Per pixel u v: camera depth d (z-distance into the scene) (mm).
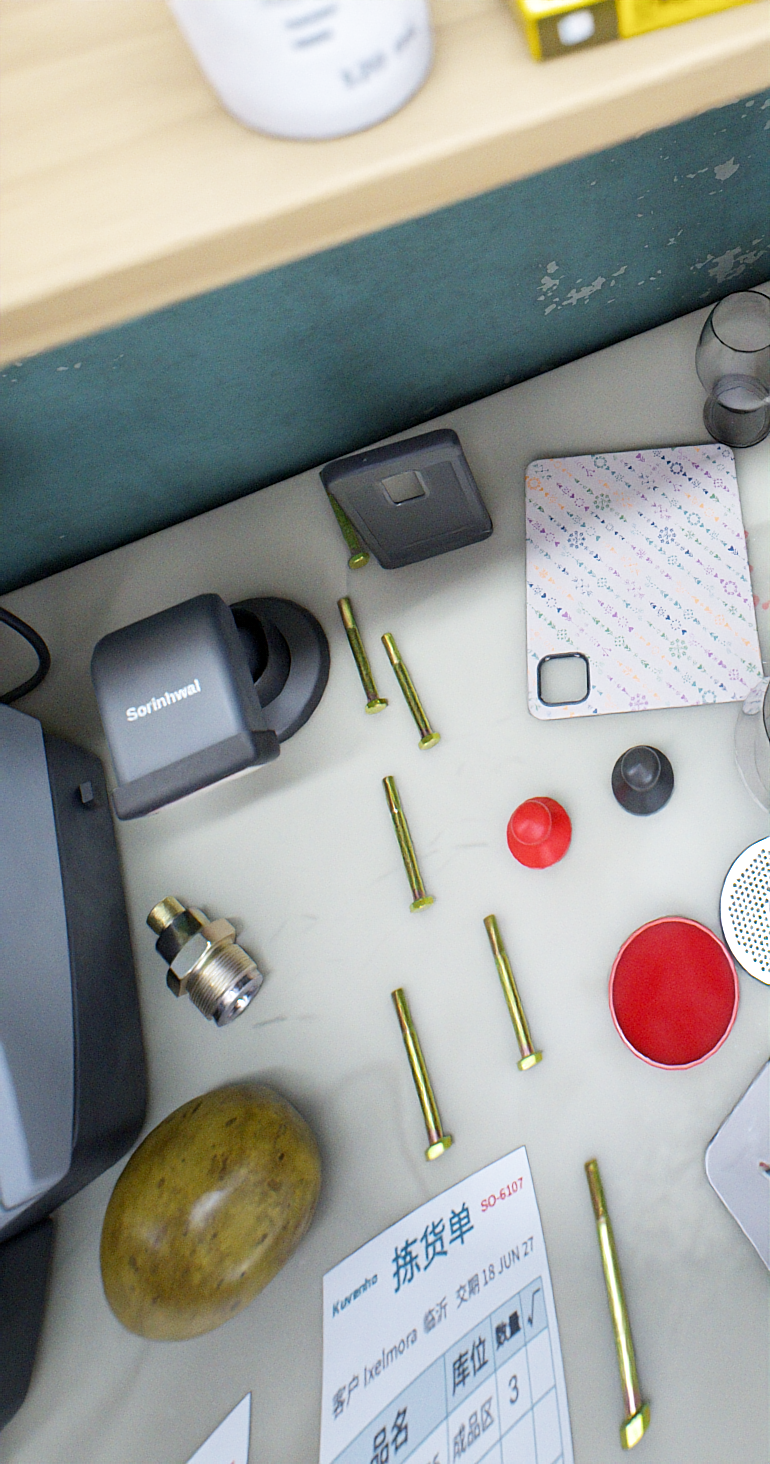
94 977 597
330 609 767
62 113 243
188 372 694
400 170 236
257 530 798
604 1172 598
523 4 238
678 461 808
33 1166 516
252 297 665
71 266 221
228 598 772
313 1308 580
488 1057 626
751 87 266
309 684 725
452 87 245
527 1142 605
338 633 758
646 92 250
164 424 725
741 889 670
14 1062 516
